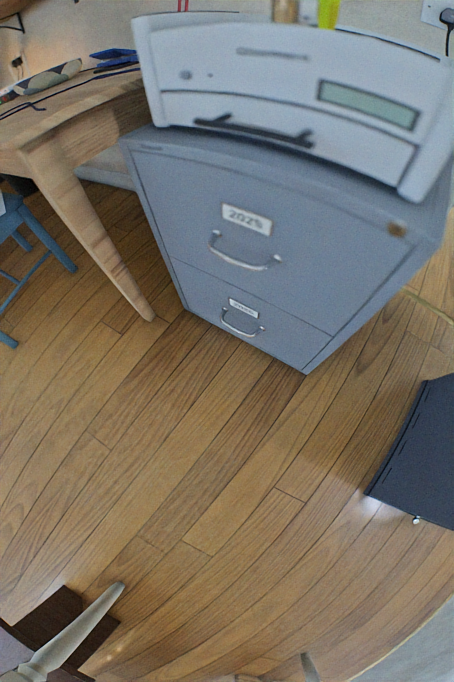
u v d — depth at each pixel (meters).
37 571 0.581
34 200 1.245
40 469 0.739
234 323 0.787
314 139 0.224
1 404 0.819
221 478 0.739
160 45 0.150
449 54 0.129
